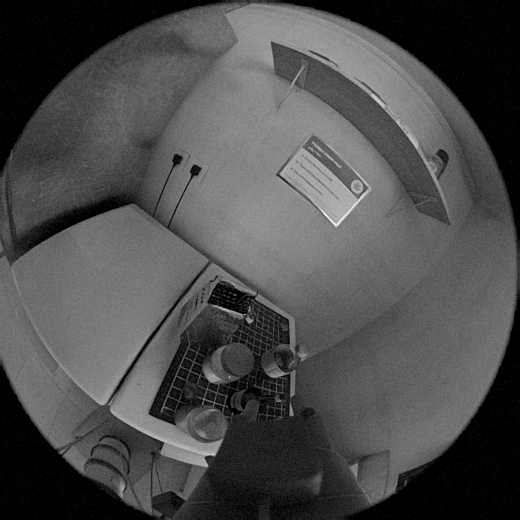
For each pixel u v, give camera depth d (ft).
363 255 2.009
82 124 0.396
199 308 0.930
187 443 0.540
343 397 1.975
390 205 1.558
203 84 1.134
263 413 0.975
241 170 1.781
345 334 2.870
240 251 2.360
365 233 1.850
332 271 2.239
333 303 2.526
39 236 0.560
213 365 0.922
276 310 2.132
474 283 0.695
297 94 1.111
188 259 1.782
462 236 1.084
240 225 2.159
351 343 2.706
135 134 1.078
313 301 2.577
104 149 0.857
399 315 2.045
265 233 2.154
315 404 2.323
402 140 0.723
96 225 1.158
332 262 2.170
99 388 0.470
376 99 0.533
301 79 0.863
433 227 1.430
